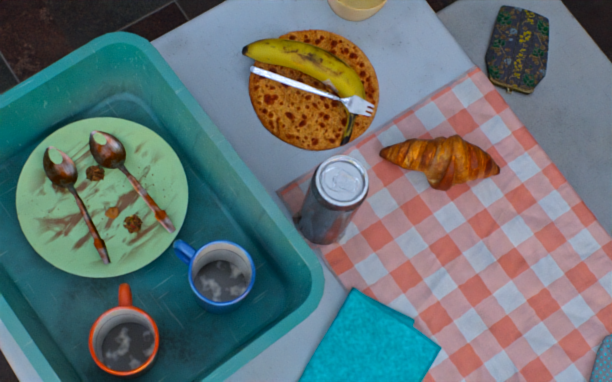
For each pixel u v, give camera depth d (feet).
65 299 3.567
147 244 3.594
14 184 3.688
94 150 3.700
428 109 4.001
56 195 3.642
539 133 5.121
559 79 5.242
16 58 6.468
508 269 3.812
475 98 4.042
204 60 3.962
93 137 3.717
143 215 3.654
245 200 3.510
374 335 3.643
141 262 3.550
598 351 3.716
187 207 3.736
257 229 3.579
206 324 3.596
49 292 3.569
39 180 3.633
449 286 3.761
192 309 3.608
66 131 3.693
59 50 6.522
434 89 4.038
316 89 3.872
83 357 3.506
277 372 3.581
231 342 3.585
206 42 3.990
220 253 3.556
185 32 3.994
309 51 3.864
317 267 3.341
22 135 3.640
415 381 3.610
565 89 5.226
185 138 3.692
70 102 3.681
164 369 3.525
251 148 3.859
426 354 3.650
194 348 3.562
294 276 3.516
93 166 3.657
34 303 3.549
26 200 3.588
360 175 3.280
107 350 3.505
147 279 3.626
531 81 5.173
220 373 3.185
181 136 3.719
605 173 5.088
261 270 3.687
